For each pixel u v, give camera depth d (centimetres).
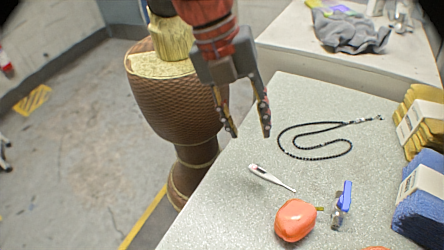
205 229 48.0
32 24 238.6
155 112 79.6
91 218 151.0
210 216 49.8
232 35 28.1
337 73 74.8
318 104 69.0
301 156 57.4
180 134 86.1
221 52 28.8
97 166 179.6
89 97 243.4
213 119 85.3
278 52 80.4
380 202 47.6
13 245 141.3
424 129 46.0
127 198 158.5
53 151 196.0
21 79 254.4
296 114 67.0
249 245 45.1
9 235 146.4
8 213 158.5
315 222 42.1
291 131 63.0
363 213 46.6
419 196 37.8
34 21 239.1
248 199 51.4
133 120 210.3
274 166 56.3
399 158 54.0
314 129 62.7
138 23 293.0
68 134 208.2
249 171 56.1
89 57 309.9
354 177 52.2
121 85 250.6
